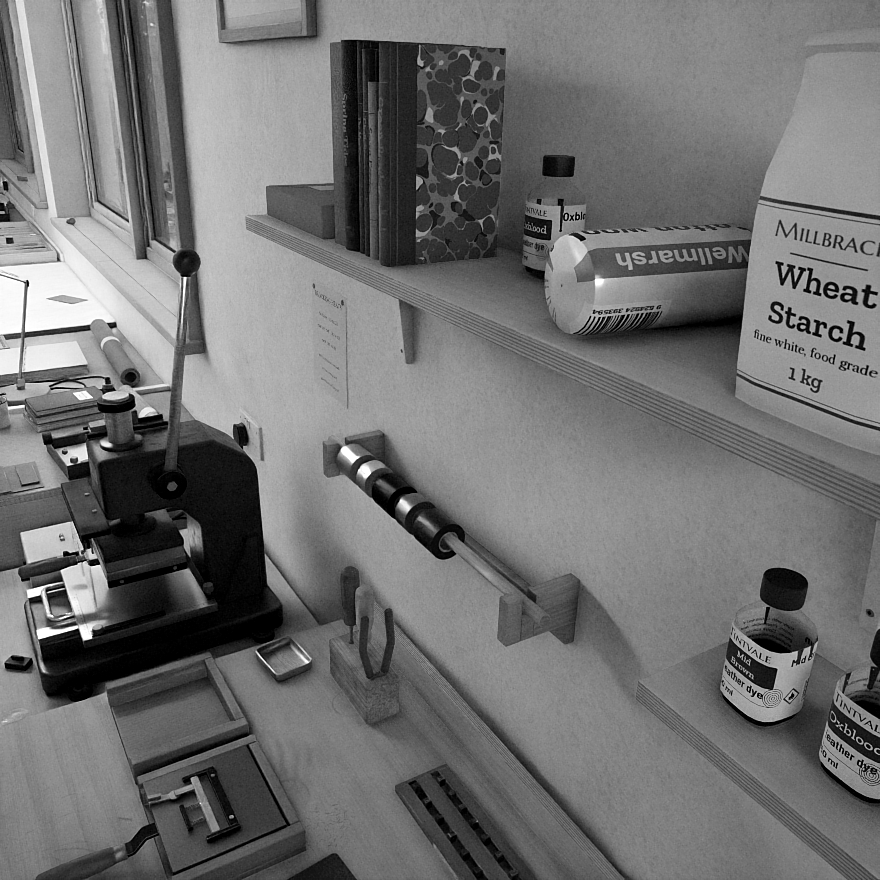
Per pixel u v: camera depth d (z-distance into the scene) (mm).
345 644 1360
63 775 1186
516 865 1053
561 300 636
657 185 767
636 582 897
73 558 1641
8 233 5048
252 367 1937
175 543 1645
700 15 692
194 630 1684
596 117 819
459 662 1297
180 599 1664
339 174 943
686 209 743
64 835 1093
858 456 443
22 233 5087
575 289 617
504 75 856
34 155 4523
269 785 1131
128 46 2933
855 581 665
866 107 434
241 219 1808
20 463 2209
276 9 1415
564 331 647
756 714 614
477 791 1177
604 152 818
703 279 632
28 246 4683
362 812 1138
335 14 1254
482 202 895
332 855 1068
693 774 875
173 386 1523
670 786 911
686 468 802
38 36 3821
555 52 852
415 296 787
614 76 788
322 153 1385
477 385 1101
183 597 1671
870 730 537
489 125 867
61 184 4079
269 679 1386
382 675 1293
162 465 1590
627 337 644
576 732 1051
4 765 1201
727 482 761
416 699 1349
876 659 537
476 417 1118
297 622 1800
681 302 632
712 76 693
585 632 994
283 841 1052
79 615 1607
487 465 1117
